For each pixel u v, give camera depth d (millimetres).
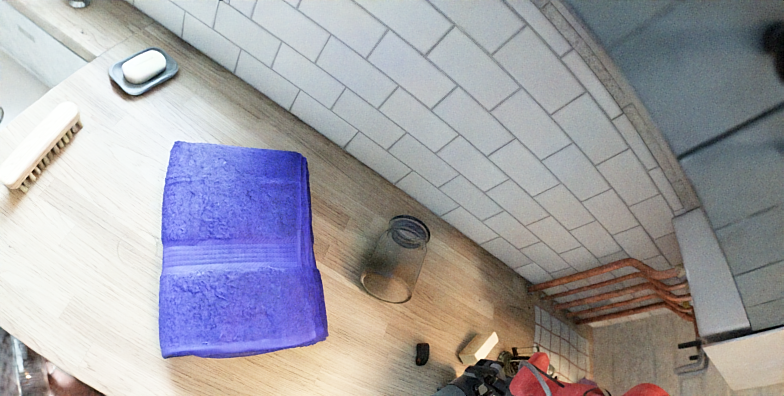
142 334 380
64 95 422
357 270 626
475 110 551
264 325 427
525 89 492
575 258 780
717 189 179
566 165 575
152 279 418
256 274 446
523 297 885
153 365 372
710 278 442
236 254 450
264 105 659
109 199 420
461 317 723
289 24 520
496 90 509
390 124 635
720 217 194
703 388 633
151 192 464
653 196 555
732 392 560
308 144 684
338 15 485
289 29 528
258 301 432
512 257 859
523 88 491
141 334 380
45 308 315
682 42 126
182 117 543
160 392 362
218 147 494
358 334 570
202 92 586
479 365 537
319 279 528
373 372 553
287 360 482
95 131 439
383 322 609
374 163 737
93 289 363
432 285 715
